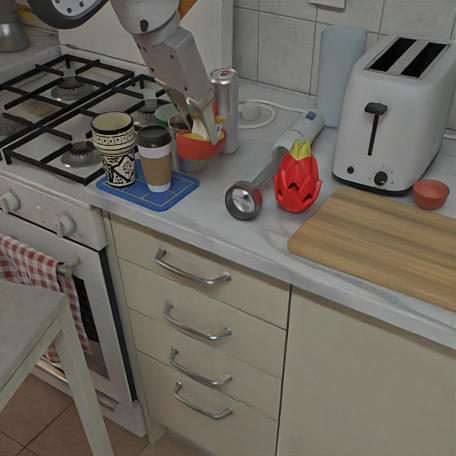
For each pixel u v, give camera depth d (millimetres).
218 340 1232
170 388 1498
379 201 1014
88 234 1207
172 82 841
